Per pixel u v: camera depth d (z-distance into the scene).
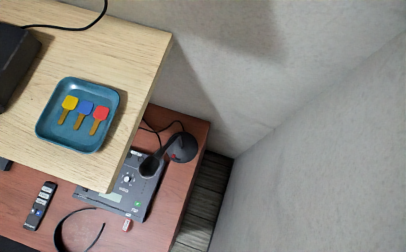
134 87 0.378
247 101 0.581
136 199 0.726
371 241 0.214
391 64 0.265
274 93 0.498
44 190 0.764
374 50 0.303
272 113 0.600
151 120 0.844
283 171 0.506
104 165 0.344
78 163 0.345
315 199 0.336
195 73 0.530
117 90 0.377
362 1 0.248
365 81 0.305
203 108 0.740
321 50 0.334
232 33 0.362
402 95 0.233
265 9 0.299
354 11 0.261
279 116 0.604
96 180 0.338
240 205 0.839
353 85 0.332
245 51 0.394
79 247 0.732
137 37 0.404
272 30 0.329
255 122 0.704
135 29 0.408
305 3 0.272
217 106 0.682
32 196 0.777
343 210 0.267
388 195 0.212
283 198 0.457
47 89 0.379
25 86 0.381
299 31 0.315
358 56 0.322
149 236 0.738
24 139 0.357
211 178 1.505
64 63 0.392
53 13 0.421
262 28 0.332
